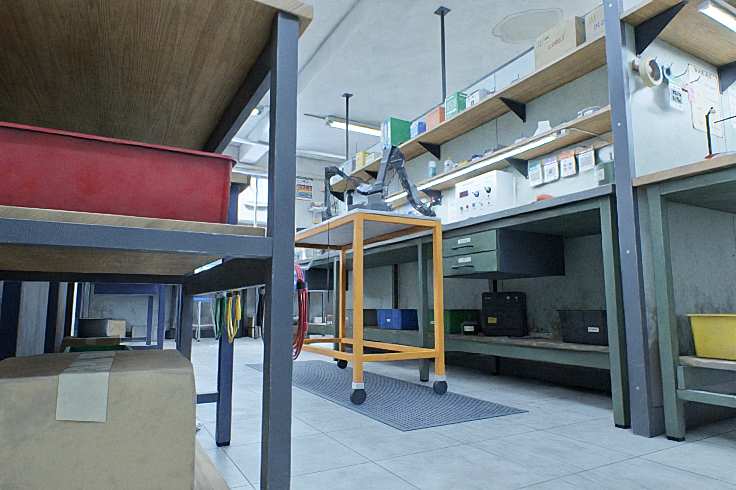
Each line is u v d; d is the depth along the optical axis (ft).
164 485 1.788
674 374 4.756
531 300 8.956
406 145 11.766
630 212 5.140
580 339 6.788
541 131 8.311
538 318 8.786
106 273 3.946
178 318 7.600
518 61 9.610
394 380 8.584
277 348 1.905
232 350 4.705
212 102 2.996
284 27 2.077
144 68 2.568
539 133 8.231
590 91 8.092
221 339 4.667
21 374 1.697
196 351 14.416
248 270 2.385
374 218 6.871
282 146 2.011
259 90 2.459
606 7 5.543
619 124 5.307
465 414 5.844
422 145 11.540
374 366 10.689
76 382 1.697
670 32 5.653
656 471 3.850
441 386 7.143
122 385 1.765
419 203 8.746
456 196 10.321
